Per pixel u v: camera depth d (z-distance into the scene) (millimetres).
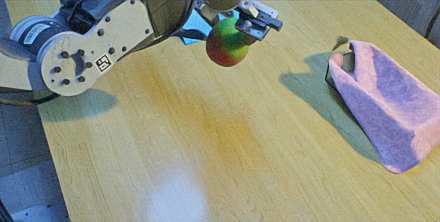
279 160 746
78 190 704
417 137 720
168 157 748
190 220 670
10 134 1716
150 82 870
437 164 745
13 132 1722
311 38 966
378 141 762
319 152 759
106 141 770
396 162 736
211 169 733
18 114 1785
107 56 432
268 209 684
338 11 1034
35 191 997
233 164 740
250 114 816
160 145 765
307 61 916
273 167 737
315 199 697
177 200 693
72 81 418
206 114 815
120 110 819
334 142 773
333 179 722
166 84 866
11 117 1774
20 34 431
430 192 709
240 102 836
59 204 964
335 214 680
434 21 1173
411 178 726
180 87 861
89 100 836
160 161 743
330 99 843
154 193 701
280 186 712
